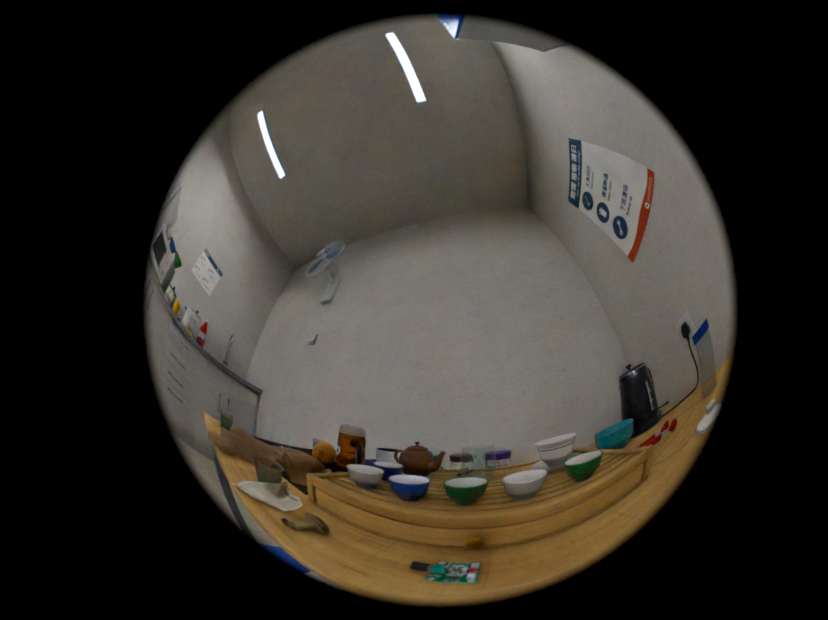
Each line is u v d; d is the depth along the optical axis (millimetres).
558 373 612
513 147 1022
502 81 462
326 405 751
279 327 1298
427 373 762
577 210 735
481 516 95
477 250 1186
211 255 617
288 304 1489
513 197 1422
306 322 1203
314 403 767
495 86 529
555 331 722
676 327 194
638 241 353
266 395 854
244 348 1093
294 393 828
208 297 633
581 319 712
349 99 562
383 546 54
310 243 1745
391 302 1077
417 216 1623
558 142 570
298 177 1074
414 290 1090
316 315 1214
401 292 1108
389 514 105
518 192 1373
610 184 384
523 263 1018
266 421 711
